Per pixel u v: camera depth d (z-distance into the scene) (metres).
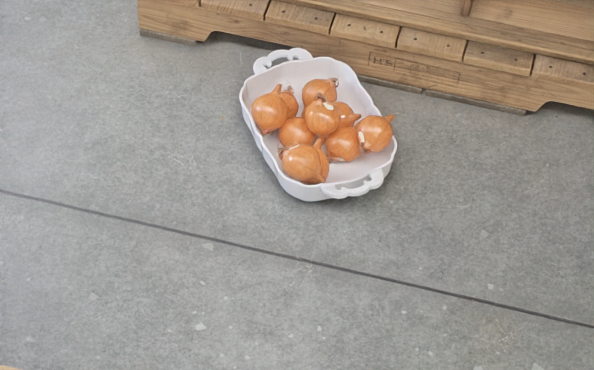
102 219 3.089
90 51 3.391
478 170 3.209
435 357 2.904
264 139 3.221
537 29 3.259
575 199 3.167
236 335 2.920
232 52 3.405
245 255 3.044
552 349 2.926
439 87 3.318
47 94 3.304
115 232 3.069
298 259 3.042
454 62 3.252
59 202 3.113
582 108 3.334
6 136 3.222
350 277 3.018
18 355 2.874
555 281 3.030
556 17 3.285
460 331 2.945
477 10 3.290
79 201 3.117
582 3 3.316
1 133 3.227
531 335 2.945
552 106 3.334
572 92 3.229
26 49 3.388
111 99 3.301
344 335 2.929
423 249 3.069
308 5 3.298
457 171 3.205
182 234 3.072
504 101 3.299
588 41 3.241
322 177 3.066
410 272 3.031
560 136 3.279
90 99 3.299
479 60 3.223
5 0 3.486
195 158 3.202
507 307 2.985
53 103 3.287
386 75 3.332
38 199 3.116
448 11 3.285
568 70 3.213
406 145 3.246
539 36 3.245
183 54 3.396
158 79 3.344
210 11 3.324
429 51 3.241
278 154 3.059
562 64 3.224
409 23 3.263
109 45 3.405
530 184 3.189
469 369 2.890
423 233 3.096
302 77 3.314
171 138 3.235
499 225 3.116
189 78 3.349
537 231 3.110
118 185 3.148
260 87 3.280
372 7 3.284
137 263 3.021
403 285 3.010
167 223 3.088
